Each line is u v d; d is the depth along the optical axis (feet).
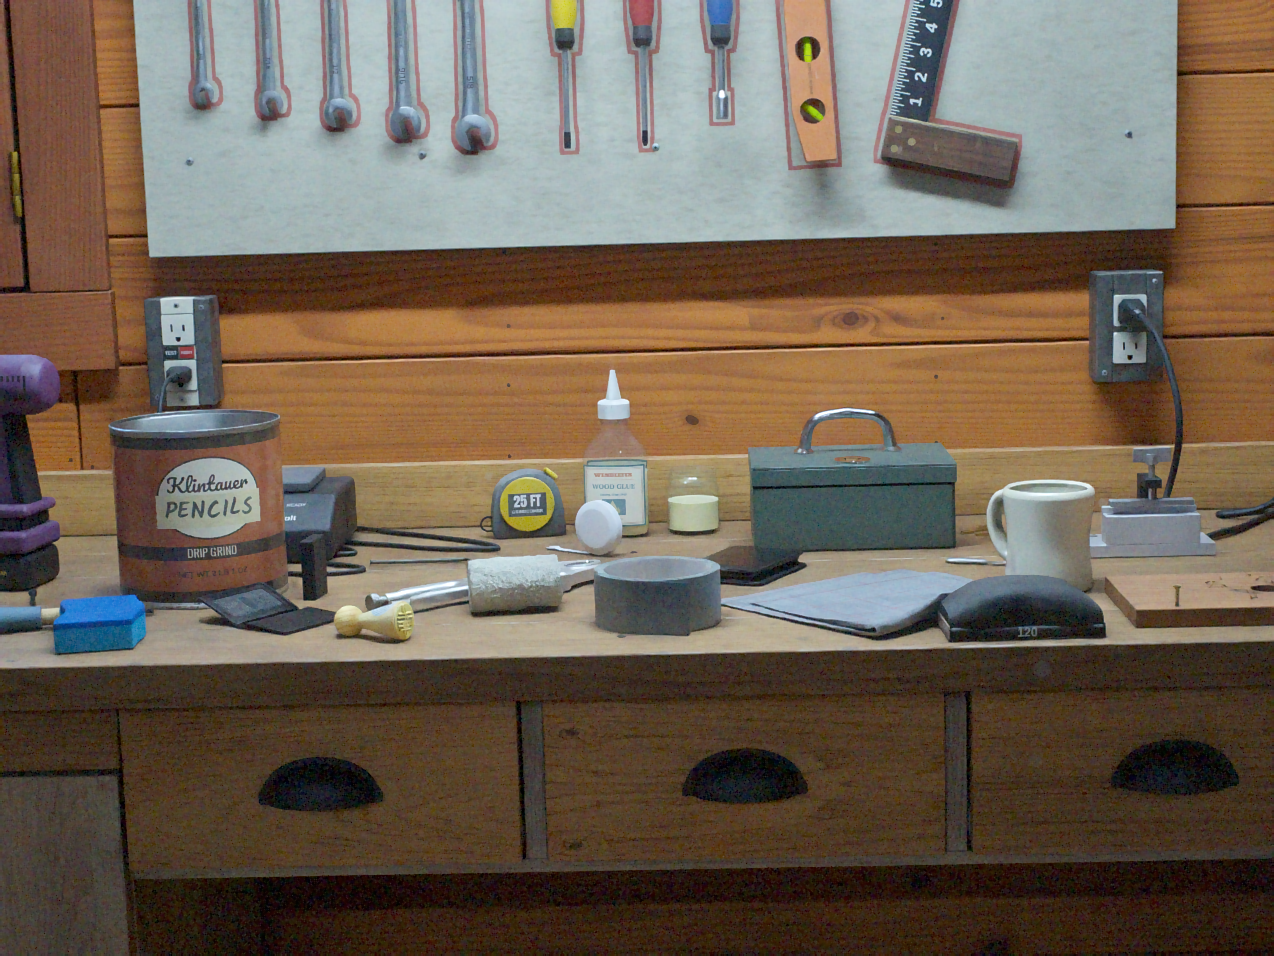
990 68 7.445
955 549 7.116
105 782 6.021
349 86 7.517
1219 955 8.031
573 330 7.738
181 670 5.866
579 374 7.762
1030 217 7.519
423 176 7.560
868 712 5.925
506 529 7.530
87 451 7.858
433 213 7.578
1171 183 7.487
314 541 6.600
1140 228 7.514
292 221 7.597
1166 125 7.457
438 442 7.815
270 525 6.647
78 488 7.808
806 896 8.036
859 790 5.960
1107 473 7.689
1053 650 5.786
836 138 7.495
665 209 7.552
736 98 7.486
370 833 6.021
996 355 7.707
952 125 7.477
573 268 7.704
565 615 6.304
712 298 7.706
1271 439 7.724
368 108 7.529
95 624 6.009
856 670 5.810
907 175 7.509
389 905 8.090
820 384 7.741
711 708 5.937
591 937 8.085
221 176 7.580
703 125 7.504
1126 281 7.495
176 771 6.010
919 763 5.943
